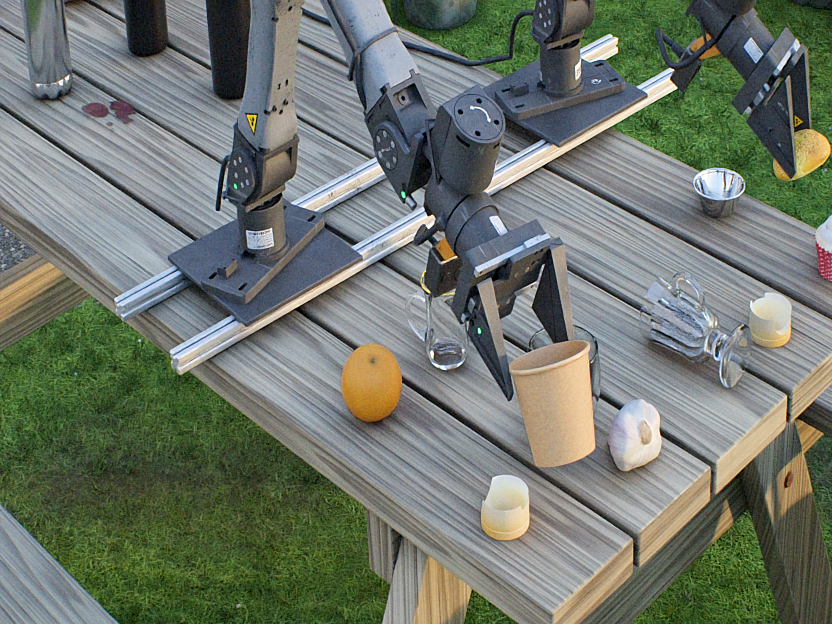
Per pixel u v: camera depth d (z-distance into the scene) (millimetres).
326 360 2020
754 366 1959
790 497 2481
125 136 2484
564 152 2360
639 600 2322
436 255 1835
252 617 2896
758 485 2405
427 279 1859
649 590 2335
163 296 2135
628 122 4152
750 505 2471
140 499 3155
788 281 2088
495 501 1786
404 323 2070
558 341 1785
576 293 2097
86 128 2512
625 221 2219
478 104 1752
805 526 2547
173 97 2569
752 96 2007
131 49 2685
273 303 2065
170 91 2586
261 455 3237
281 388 1983
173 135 2477
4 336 2918
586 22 2359
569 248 2177
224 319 2056
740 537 2973
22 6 2535
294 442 1947
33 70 2570
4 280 2912
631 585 2295
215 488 3169
